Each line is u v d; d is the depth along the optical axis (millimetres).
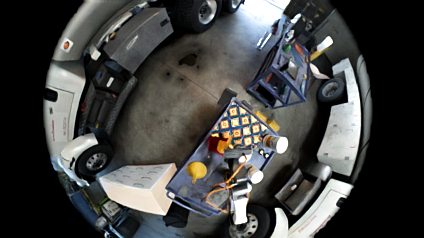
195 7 968
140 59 1010
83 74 462
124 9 515
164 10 705
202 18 1523
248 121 677
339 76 819
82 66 475
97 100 727
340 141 433
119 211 710
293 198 752
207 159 646
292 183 916
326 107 1199
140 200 592
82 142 545
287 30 1441
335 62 1382
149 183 743
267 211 806
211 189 613
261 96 1316
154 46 1063
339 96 731
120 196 574
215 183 583
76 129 651
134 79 1118
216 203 587
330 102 1018
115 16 489
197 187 615
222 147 631
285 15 2077
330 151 563
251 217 878
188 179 624
